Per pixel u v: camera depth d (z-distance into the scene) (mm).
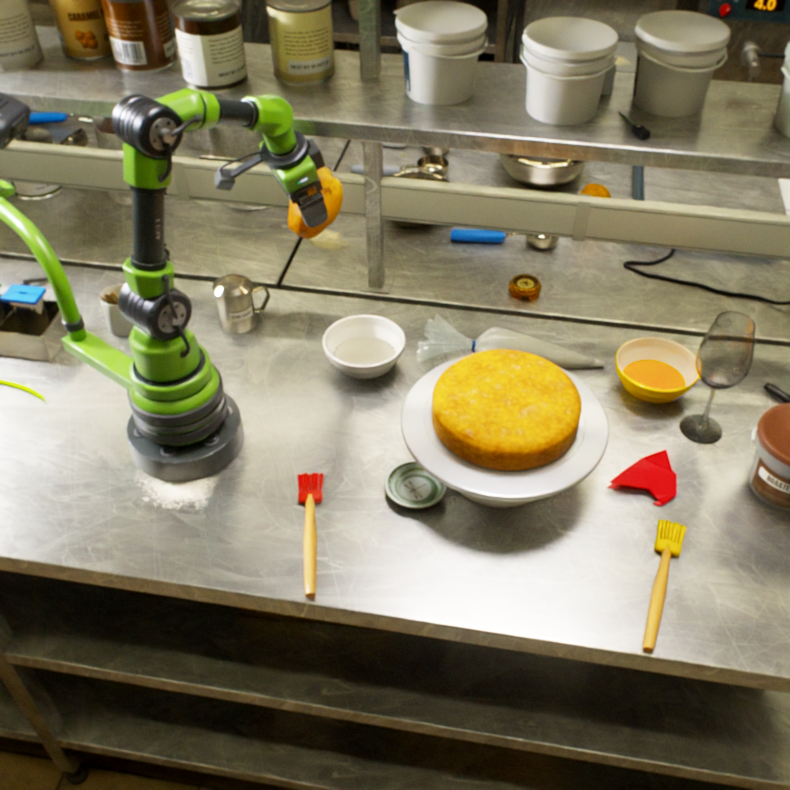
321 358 1585
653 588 1218
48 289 1727
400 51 4403
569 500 1348
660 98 1336
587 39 1274
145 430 1328
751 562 1268
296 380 1541
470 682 1505
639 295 1735
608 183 2053
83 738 1764
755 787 1405
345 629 1577
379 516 1322
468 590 1227
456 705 1474
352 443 1432
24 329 1574
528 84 1328
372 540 1289
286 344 1613
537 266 1803
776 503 1330
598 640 1172
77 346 1376
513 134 1305
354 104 1372
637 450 1427
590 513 1330
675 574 1251
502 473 1241
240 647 1549
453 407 1262
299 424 1462
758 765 1405
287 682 1501
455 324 1661
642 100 1360
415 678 1509
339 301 1709
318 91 1405
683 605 1213
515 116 1348
